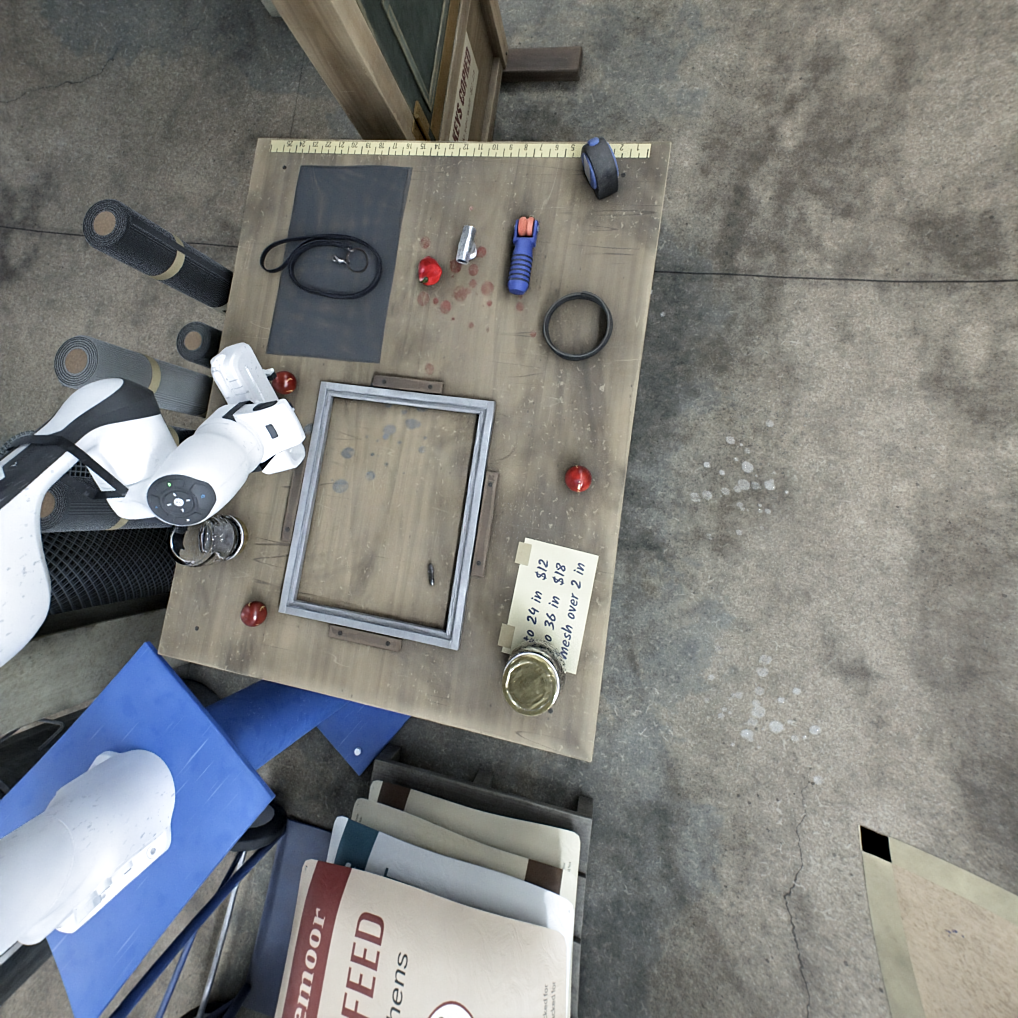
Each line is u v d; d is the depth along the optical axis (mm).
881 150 1649
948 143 1618
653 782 1577
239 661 954
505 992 1104
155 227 1050
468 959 1129
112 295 2172
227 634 965
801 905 1483
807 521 1572
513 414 904
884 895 1456
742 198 1714
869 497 1548
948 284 1572
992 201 1579
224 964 1775
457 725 865
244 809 935
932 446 1532
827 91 1700
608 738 1614
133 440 691
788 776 1512
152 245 1039
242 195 2101
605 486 860
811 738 1511
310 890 1238
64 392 2165
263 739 1180
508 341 921
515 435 899
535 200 939
